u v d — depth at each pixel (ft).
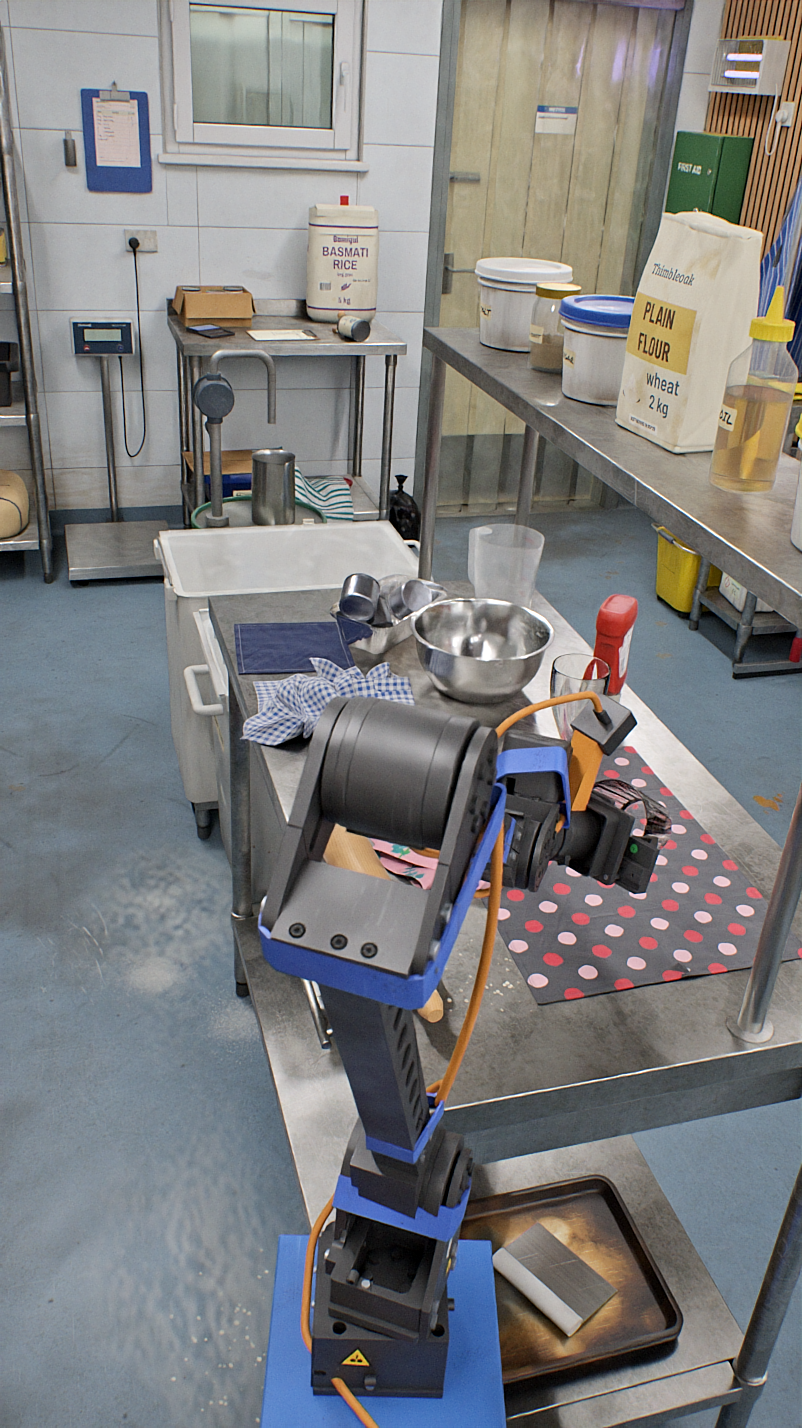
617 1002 3.961
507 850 2.827
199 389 9.925
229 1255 6.318
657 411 4.454
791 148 13.526
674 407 4.370
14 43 12.680
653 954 4.180
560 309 4.993
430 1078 3.616
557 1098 3.636
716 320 4.192
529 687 5.952
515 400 5.143
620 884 3.557
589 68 14.837
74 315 14.187
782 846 10.030
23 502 13.903
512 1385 5.050
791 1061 3.887
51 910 8.742
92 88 13.088
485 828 2.081
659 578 14.399
